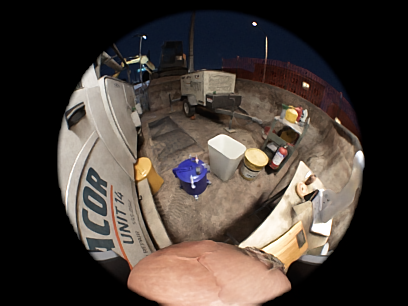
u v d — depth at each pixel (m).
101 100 0.242
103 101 0.291
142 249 0.230
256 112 2.721
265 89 2.165
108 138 0.377
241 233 0.804
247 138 2.014
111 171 0.342
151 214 0.581
